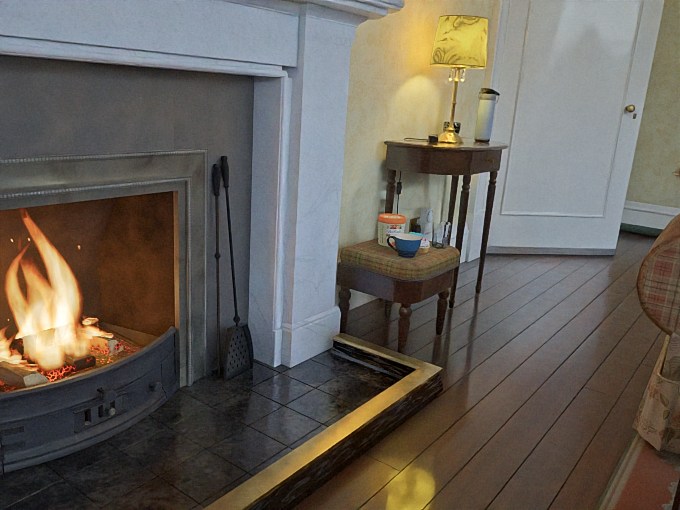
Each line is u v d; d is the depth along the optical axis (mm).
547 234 3890
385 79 2588
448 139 2731
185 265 1805
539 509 1463
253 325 2103
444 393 2006
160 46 1441
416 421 1822
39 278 1775
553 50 3553
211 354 2002
